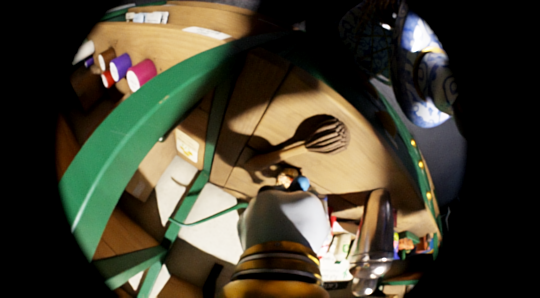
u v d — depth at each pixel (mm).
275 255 67
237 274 60
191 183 455
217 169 371
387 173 180
